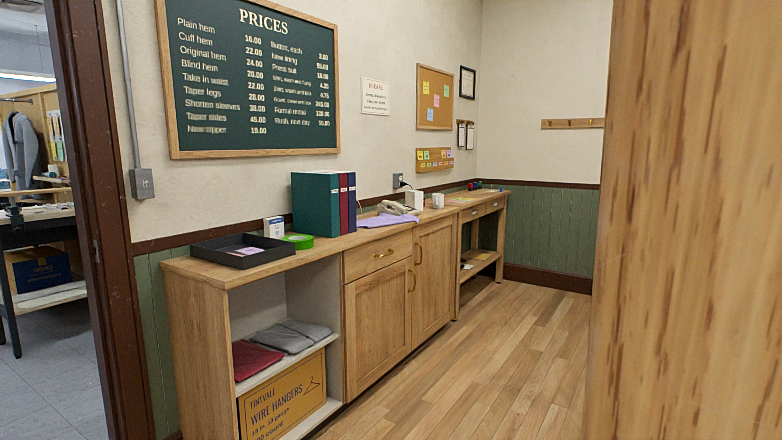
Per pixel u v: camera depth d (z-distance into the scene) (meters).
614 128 0.073
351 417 2.022
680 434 0.085
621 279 0.081
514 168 3.838
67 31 1.243
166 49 1.466
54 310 3.312
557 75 3.508
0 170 5.166
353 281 1.918
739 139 0.064
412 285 2.391
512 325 3.033
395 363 2.321
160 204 1.528
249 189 1.851
